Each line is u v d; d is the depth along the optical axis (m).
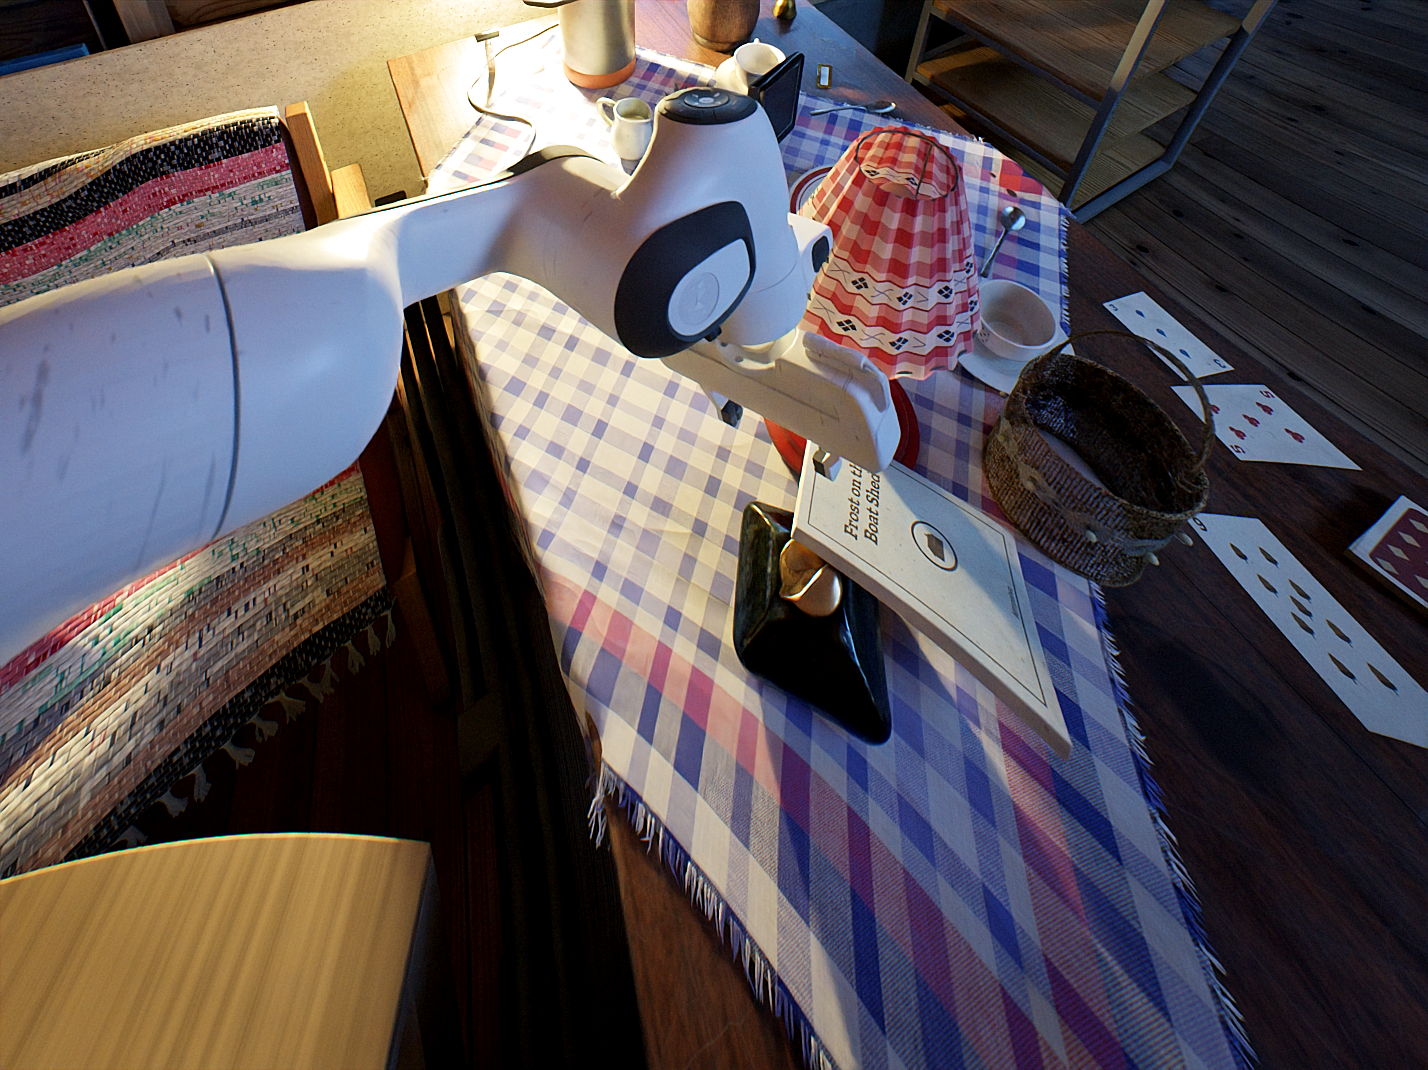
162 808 1.237
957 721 0.669
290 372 0.307
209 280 0.318
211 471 0.287
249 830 1.208
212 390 0.290
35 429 0.265
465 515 0.909
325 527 1.004
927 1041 0.597
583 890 1.145
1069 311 0.938
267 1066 0.691
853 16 2.077
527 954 0.710
